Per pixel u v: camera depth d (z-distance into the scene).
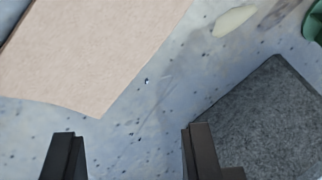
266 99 0.490
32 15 0.340
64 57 0.373
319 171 0.454
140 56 0.406
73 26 0.360
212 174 0.131
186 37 0.432
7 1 0.332
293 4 0.473
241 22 0.449
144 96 0.451
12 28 0.346
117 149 0.477
